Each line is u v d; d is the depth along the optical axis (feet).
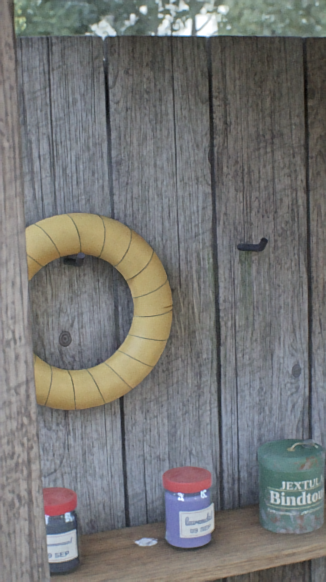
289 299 4.524
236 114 4.287
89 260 4.154
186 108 4.200
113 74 4.062
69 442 4.250
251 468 4.594
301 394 4.627
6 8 2.018
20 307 2.133
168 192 4.232
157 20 159.951
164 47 4.122
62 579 3.879
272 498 4.252
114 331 4.244
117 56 4.056
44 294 4.107
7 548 2.209
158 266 4.036
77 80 4.012
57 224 3.863
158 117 4.162
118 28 163.111
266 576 4.723
